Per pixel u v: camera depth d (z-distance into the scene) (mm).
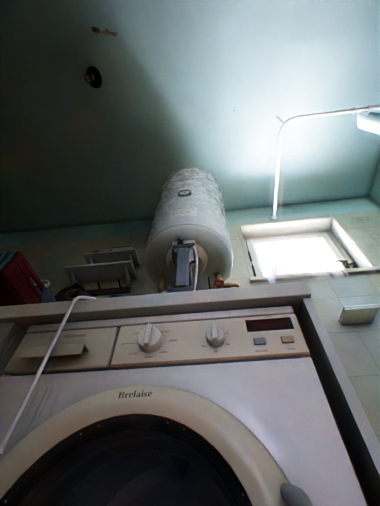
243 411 426
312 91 1685
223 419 378
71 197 2118
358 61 1594
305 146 1885
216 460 353
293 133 1834
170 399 406
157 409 401
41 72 1626
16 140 1861
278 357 492
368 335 1151
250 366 484
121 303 613
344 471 354
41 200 2134
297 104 1729
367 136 1846
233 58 1585
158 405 403
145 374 495
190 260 983
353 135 1842
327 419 404
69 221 2249
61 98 1708
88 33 1516
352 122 1793
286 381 456
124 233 2083
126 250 1646
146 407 405
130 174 2006
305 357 490
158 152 1910
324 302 1319
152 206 2165
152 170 1988
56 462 378
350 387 424
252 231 1989
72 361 530
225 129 1818
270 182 2044
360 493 335
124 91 1685
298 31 1511
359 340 1137
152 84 1663
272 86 1669
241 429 369
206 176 1698
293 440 387
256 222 1981
